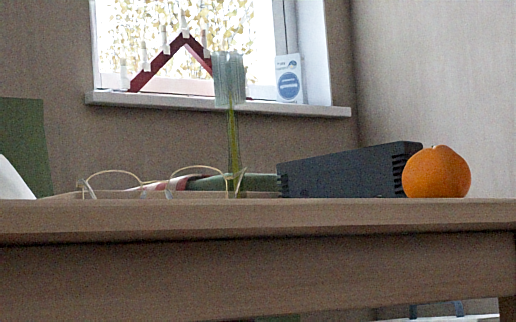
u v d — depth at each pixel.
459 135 3.093
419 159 1.005
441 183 0.991
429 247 0.965
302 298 0.870
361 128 3.388
